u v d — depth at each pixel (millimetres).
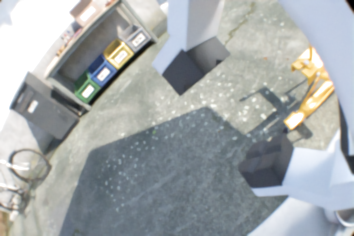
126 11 2134
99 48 2337
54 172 2179
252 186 63
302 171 50
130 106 1881
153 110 1671
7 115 1984
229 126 1216
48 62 2026
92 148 1904
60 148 2368
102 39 2282
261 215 843
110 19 2166
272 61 1259
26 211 2295
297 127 954
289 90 1084
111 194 1457
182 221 1058
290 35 1266
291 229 230
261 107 1150
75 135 2261
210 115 1336
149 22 2473
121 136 1733
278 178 51
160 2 3138
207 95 1437
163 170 1318
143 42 2228
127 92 2039
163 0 3126
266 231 254
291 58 1174
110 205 1406
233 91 1328
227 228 903
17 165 2472
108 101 2174
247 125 1149
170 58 53
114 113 1978
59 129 2217
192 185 1151
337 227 177
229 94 1334
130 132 1692
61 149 2334
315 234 198
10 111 1993
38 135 2488
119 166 1562
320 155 51
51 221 1749
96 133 1993
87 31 1748
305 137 898
